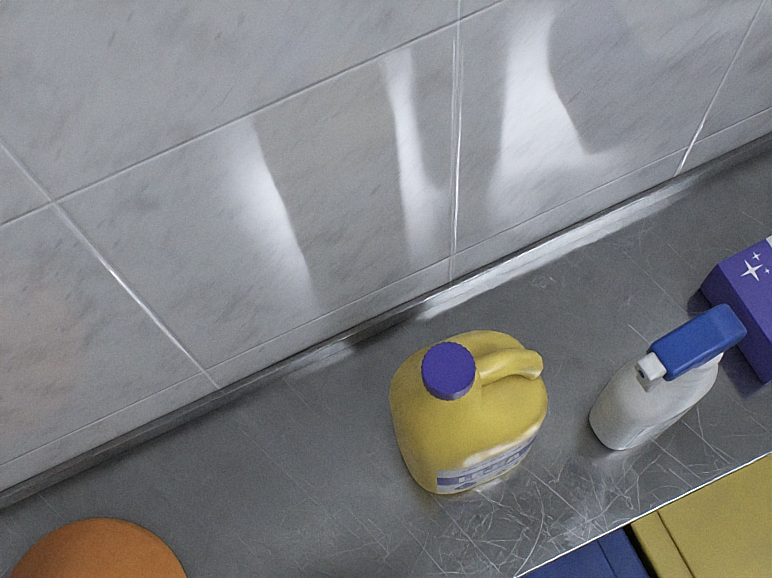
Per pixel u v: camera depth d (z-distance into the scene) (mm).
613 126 826
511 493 964
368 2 523
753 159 1051
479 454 790
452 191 799
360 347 1019
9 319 662
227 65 518
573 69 699
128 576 919
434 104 655
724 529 1553
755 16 755
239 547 967
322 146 639
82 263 638
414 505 967
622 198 1009
